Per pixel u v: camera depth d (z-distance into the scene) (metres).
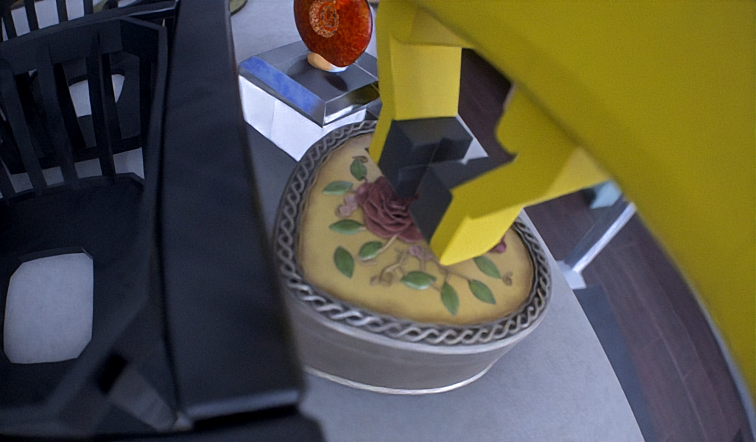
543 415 0.110
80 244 0.107
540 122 0.054
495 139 1.513
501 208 0.066
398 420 0.103
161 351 0.095
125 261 0.108
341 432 0.097
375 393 0.106
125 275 0.106
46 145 0.116
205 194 0.055
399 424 0.102
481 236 0.086
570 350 0.127
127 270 0.107
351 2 0.122
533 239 0.108
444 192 0.080
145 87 0.101
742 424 0.889
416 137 0.087
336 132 0.119
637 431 0.110
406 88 0.087
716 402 0.944
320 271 0.089
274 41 0.212
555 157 0.053
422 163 0.092
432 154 0.091
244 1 0.237
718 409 0.926
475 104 1.646
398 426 0.101
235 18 0.225
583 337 0.131
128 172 0.125
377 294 0.089
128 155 0.139
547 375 0.119
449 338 0.085
